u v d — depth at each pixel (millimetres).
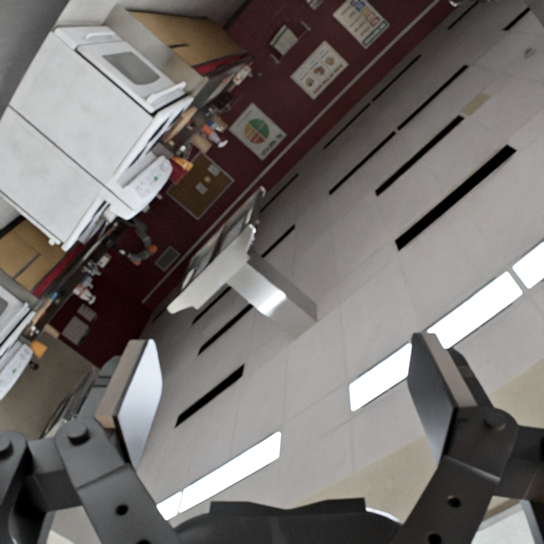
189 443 3822
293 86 7773
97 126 2577
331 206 5069
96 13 2720
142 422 122
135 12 3052
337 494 1559
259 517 78
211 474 3149
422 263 2814
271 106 7989
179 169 3552
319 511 79
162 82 2945
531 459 88
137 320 9971
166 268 9913
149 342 134
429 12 6876
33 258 4557
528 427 97
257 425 3116
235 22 7289
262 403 3279
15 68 595
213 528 76
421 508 71
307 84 7722
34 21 537
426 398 122
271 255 5686
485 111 3461
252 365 3888
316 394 2797
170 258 9779
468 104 3834
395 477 1404
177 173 3544
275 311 3435
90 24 2782
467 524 66
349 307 3209
